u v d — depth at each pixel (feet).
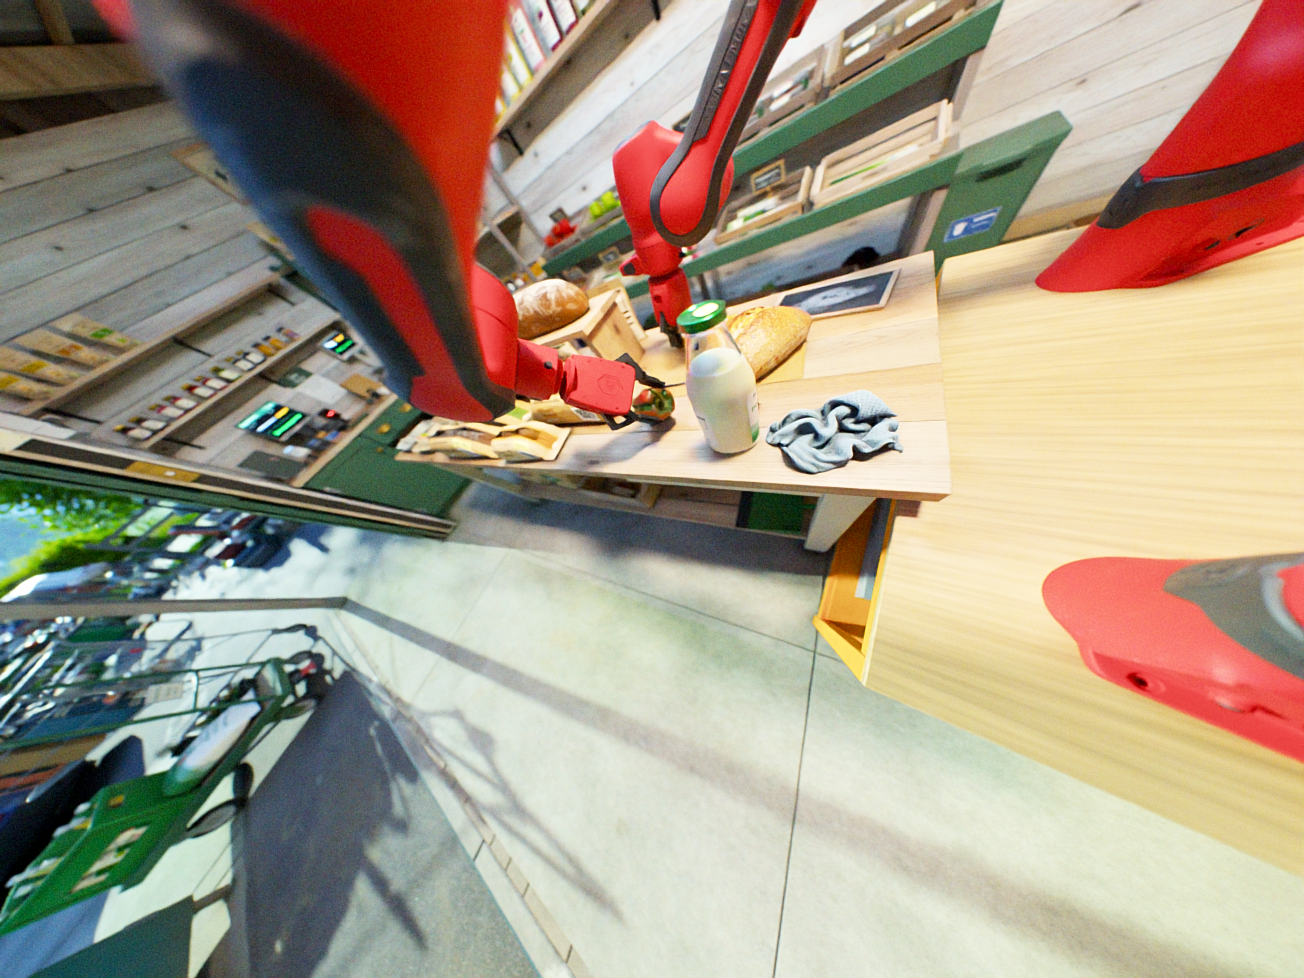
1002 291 1.533
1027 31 3.023
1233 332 1.022
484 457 2.707
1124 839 1.652
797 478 1.193
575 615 4.110
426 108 0.254
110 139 4.250
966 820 1.899
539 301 1.823
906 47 2.818
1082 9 2.857
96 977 3.134
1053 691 0.763
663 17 3.466
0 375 3.771
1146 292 1.221
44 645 4.585
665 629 3.450
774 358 1.515
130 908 4.629
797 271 5.818
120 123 4.291
